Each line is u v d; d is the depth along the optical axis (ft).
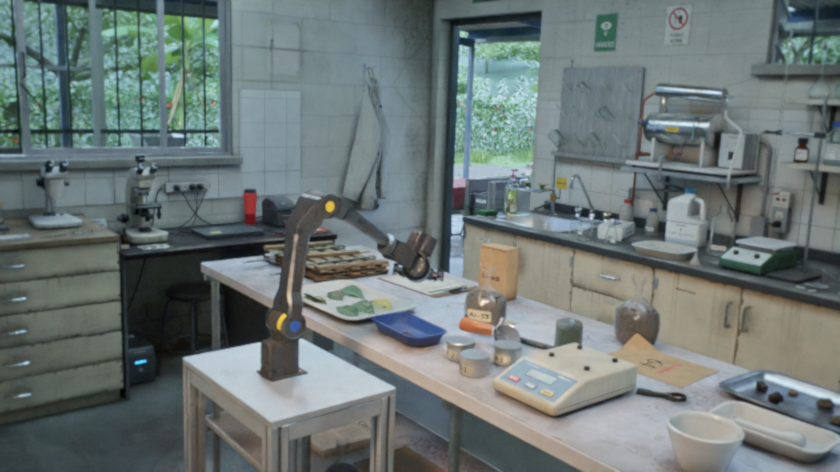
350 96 16.566
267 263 9.644
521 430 5.216
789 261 10.329
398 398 13.027
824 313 9.021
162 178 14.318
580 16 14.231
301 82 15.789
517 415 5.332
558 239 12.122
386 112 17.214
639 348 6.805
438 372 6.095
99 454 10.718
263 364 5.751
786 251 10.296
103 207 13.770
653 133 12.384
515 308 8.018
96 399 12.347
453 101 17.873
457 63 18.038
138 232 13.026
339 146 16.599
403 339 6.696
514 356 6.264
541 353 5.924
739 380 5.993
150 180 12.947
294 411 5.186
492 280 8.297
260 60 15.158
